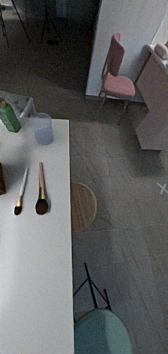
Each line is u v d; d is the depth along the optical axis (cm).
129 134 163.3
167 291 92.4
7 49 211.4
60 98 172.7
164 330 81.4
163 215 120.3
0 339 22.6
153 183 135.1
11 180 36.8
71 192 68.8
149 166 144.9
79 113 164.9
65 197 37.3
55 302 26.4
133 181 131.8
